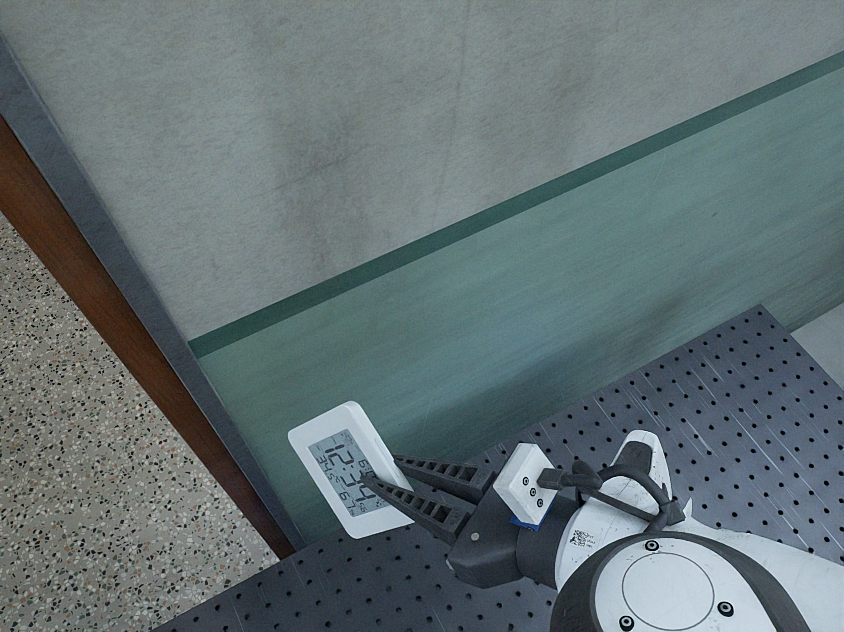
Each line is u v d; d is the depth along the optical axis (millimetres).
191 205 452
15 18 313
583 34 518
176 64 370
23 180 377
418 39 441
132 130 387
